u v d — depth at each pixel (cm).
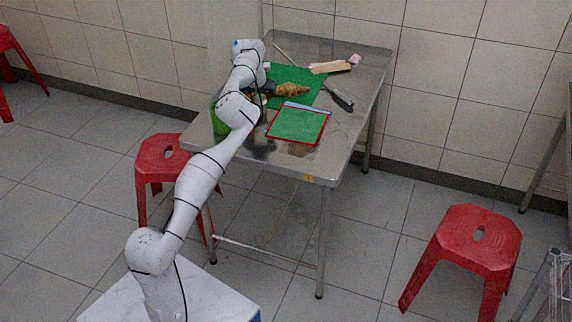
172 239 114.7
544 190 237.5
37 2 286.8
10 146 288.2
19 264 226.0
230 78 135.1
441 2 198.9
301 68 207.3
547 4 184.8
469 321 201.9
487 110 221.8
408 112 238.3
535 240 232.5
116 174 269.5
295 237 235.3
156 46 273.4
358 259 225.4
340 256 226.7
